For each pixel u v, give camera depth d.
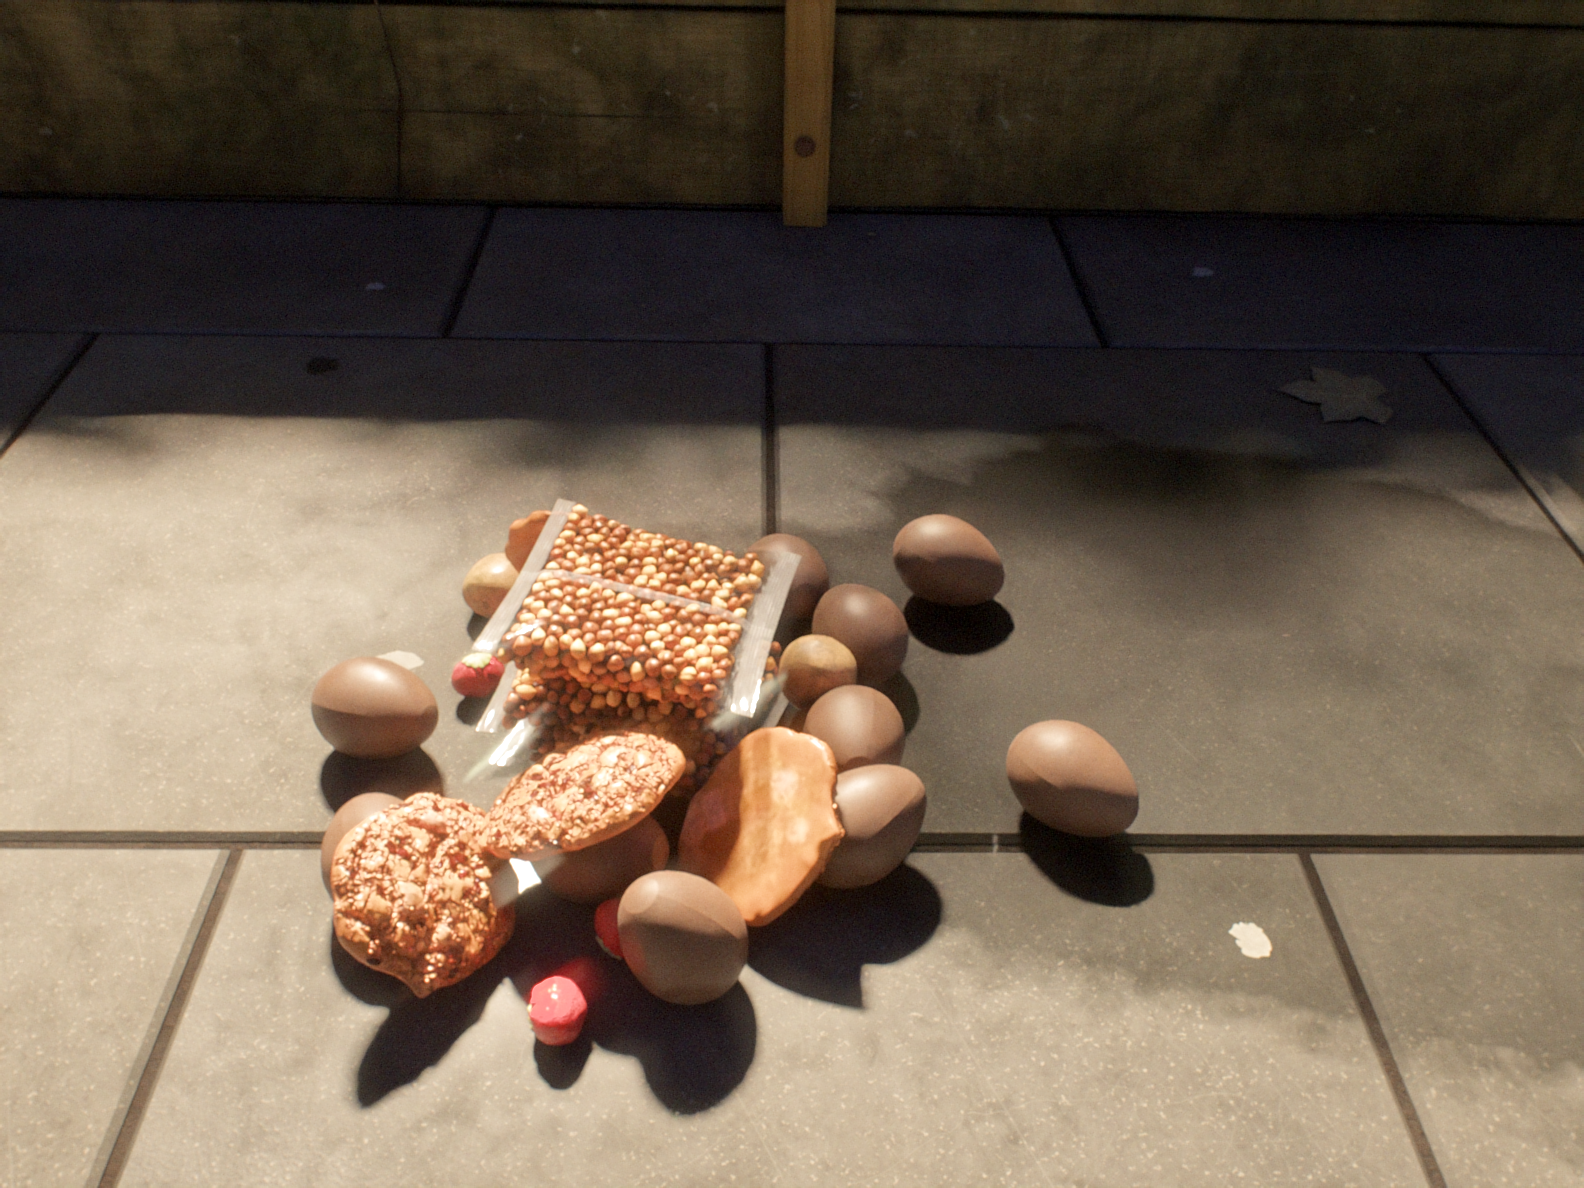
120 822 0.775
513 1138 0.630
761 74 1.399
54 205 1.442
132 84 1.393
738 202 1.481
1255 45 1.392
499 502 1.033
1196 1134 0.641
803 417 1.142
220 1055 0.660
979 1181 0.620
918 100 1.420
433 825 0.695
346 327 1.245
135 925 0.718
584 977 0.700
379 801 0.718
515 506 1.030
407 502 1.030
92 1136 0.625
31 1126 0.628
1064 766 0.750
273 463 1.067
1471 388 1.210
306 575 0.957
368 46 1.375
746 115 1.424
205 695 0.859
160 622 0.913
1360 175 1.478
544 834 0.678
